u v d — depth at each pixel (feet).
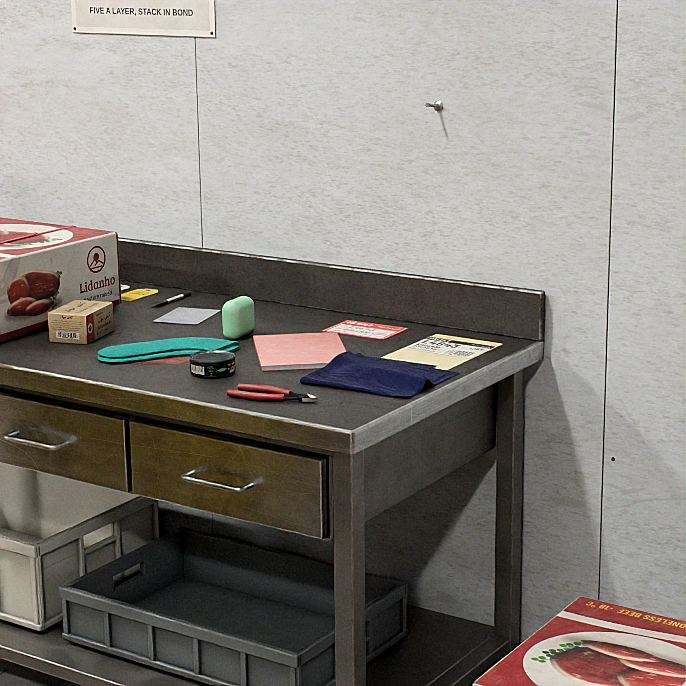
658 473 10.127
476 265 10.531
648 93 9.595
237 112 11.348
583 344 10.219
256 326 10.772
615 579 10.476
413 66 10.460
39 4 12.172
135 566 11.699
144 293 11.774
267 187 11.348
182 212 11.841
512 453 10.409
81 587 10.790
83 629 10.669
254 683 9.902
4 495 12.657
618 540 10.397
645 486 10.199
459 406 10.007
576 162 9.960
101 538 12.148
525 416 10.580
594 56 9.735
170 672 10.254
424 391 9.225
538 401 10.499
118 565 11.089
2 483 12.639
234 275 11.589
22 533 12.617
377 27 10.546
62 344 10.371
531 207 10.207
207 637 9.994
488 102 10.211
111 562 11.070
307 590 11.111
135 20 11.664
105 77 11.966
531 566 10.818
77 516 12.242
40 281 10.607
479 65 10.187
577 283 10.145
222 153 11.506
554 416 10.456
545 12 9.851
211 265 11.689
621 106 9.710
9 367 9.881
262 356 9.892
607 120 9.781
